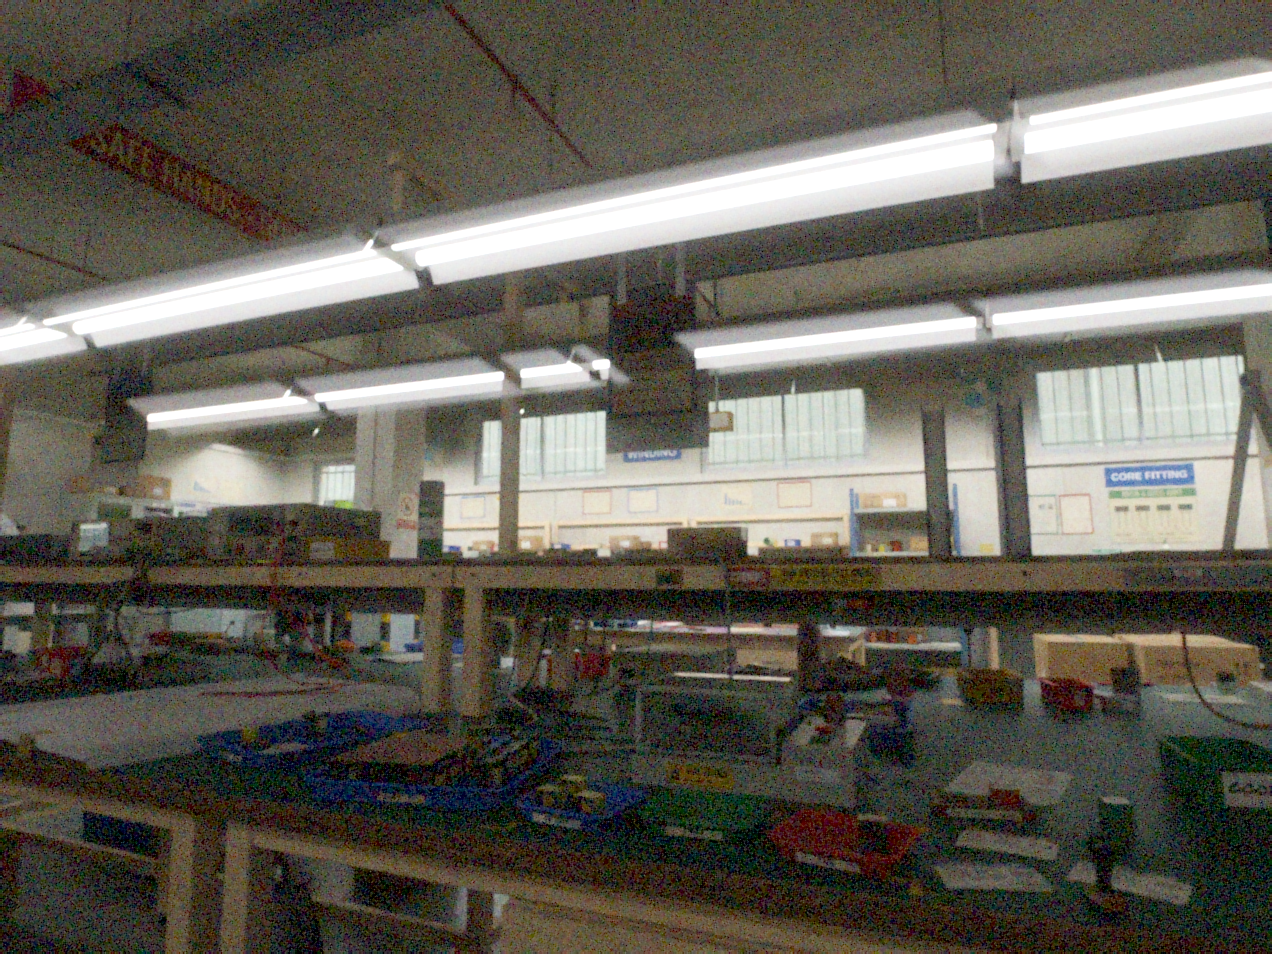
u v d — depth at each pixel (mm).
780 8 3097
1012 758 1291
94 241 5240
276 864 2732
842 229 2919
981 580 1332
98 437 3144
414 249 1649
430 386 2733
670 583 1547
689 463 7341
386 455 5563
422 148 4128
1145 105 1147
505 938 918
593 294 2315
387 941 2176
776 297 6356
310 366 8437
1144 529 5832
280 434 8087
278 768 1208
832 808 1019
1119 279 1843
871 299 2111
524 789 1095
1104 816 933
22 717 1458
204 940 1160
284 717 1482
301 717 1510
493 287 3514
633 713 1736
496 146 4113
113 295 1874
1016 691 1856
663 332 1886
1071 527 6028
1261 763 1083
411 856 1007
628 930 862
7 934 2166
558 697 1965
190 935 1139
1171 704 1812
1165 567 1225
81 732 1324
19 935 2163
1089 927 664
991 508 6273
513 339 2034
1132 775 1170
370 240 1556
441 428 8521
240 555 2120
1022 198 2683
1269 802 971
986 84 1144
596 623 4720
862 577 1406
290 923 1591
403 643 5535
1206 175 2467
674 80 3560
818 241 2943
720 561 1501
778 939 818
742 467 7198
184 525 2299
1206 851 840
